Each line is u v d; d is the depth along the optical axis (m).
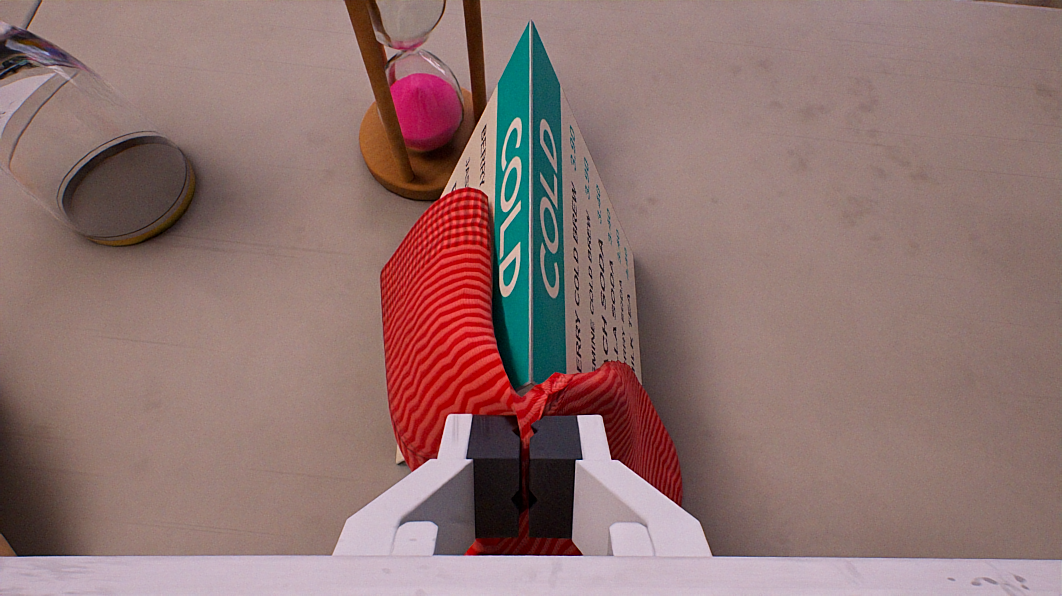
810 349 0.279
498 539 0.120
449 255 0.154
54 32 0.330
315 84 0.324
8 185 0.295
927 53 0.347
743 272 0.292
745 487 0.255
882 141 0.323
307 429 0.258
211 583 0.068
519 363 0.132
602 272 0.213
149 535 0.241
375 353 0.271
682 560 0.074
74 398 0.259
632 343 0.258
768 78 0.336
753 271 0.293
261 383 0.264
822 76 0.338
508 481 0.108
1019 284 0.295
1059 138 0.328
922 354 0.280
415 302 0.157
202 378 0.264
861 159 0.319
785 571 0.072
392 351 0.169
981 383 0.276
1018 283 0.295
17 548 0.238
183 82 0.321
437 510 0.098
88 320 0.272
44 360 0.265
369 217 0.296
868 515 0.253
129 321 0.272
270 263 0.285
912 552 0.249
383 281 0.190
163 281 0.280
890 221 0.306
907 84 0.338
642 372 0.272
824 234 0.301
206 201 0.296
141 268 0.282
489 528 0.111
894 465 0.261
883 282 0.293
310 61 0.329
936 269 0.296
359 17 0.200
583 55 0.338
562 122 0.181
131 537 0.240
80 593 0.067
